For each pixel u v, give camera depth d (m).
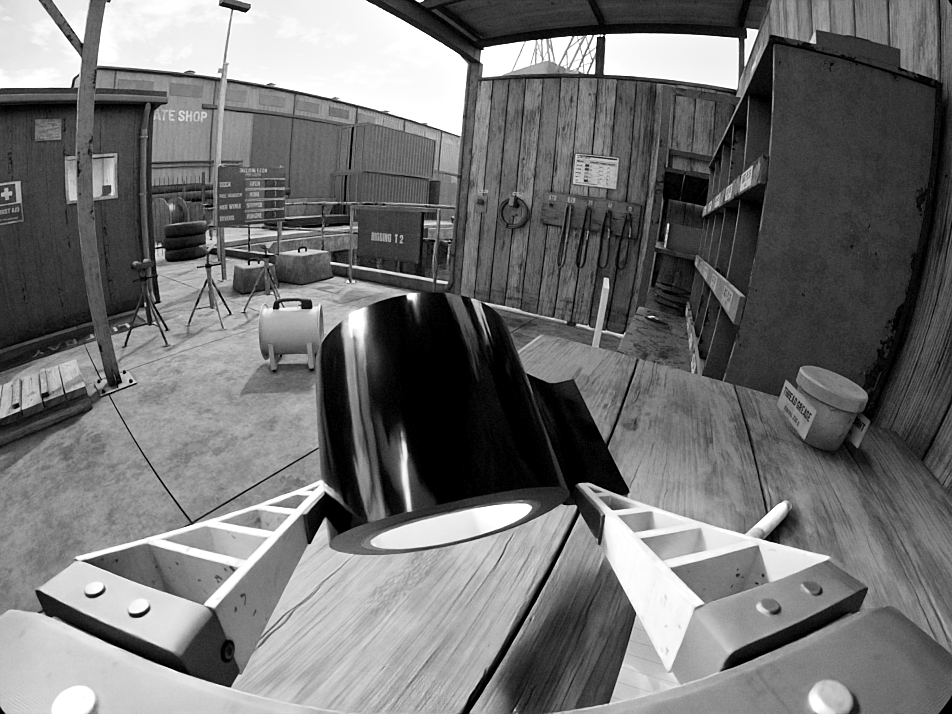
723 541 0.075
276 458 1.540
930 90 0.229
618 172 3.127
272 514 0.091
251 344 2.708
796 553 0.058
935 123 0.243
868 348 0.403
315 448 1.654
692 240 1.762
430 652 0.139
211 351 2.509
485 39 3.277
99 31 1.041
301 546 0.089
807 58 0.327
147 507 1.085
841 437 0.289
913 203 0.305
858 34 0.423
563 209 3.473
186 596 0.062
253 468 1.449
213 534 0.076
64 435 1.285
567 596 0.173
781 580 0.051
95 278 1.576
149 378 1.999
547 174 3.467
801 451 0.300
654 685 0.119
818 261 0.422
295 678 0.115
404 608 0.161
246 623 0.055
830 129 0.349
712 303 0.955
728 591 0.068
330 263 5.065
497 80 3.367
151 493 1.156
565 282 3.713
